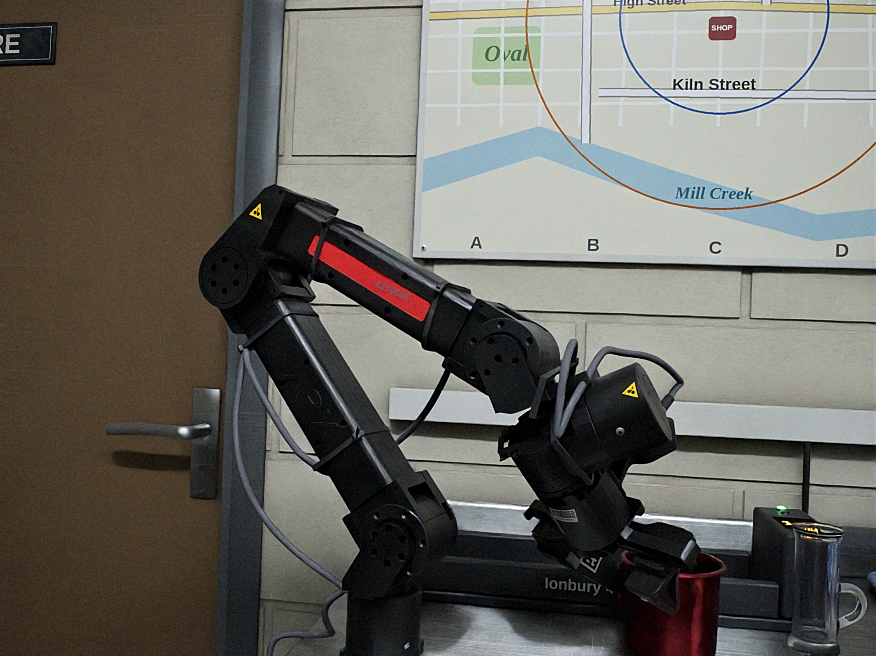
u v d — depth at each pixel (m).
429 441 0.996
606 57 0.962
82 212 1.158
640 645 0.642
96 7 1.162
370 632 0.599
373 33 1.019
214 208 1.127
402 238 1.006
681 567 0.554
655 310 0.956
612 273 0.965
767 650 0.672
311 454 1.023
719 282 0.945
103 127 1.156
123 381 1.143
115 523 1.141
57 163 1.166
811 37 0.925
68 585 1.150
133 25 1.152
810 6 0.926
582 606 0.744
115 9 1.157
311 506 1.017
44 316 1.165
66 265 1.161
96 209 1.155
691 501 0.946
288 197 0.632
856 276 0.922
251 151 1.033
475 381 0.573
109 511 1.142
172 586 1.125
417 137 0.997
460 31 0.990
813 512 0.924
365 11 1.024
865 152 0.914
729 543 0.921
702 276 0.949
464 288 0.621
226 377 1.119
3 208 1.179
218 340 1.122
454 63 0.991
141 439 1.137
